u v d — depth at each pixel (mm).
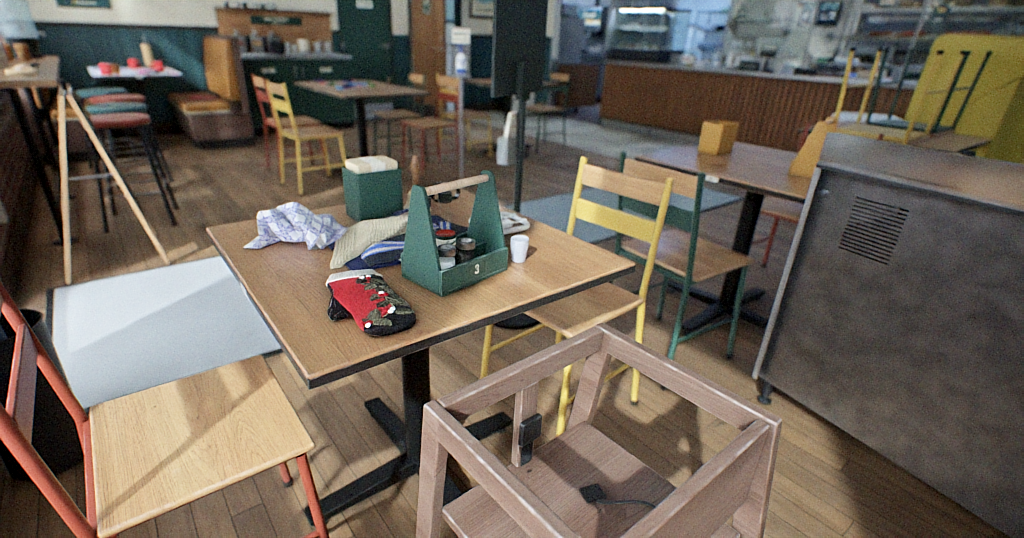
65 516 806
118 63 5589
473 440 685
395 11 7182
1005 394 1248
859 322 1527
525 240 1153
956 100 3625
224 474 953
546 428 1747
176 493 911
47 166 4625
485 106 8647
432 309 953
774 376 1819
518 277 1089
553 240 1291
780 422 740
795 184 1874
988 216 1221
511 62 1952
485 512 847
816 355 1665
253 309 2404
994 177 1177
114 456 984
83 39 5352
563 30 8051
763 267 3047
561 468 938
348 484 1435
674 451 1667
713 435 1740
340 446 1644
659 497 885
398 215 1292
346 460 1592
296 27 6493
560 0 7715
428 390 1414
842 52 7368
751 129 5936
